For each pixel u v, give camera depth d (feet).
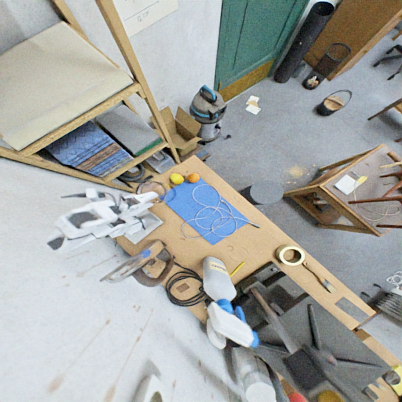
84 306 0.843
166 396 0.707
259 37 3.076
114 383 0.673
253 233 1.501
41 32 1.439
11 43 1.437
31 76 1.416
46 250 0.950
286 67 4.080
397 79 4.576
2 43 1.408
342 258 4.218
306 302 1.029
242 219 1.480
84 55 1.424
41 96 1.403
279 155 4.414
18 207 1.059
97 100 1.372
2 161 1.325
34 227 1.021
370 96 4.539
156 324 1.096
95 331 0.783
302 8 3.019
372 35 3.405
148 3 1.721
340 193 2.819
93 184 2.438
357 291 4.158
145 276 0.927
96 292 0.963
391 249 4.236
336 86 4.559
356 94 4.542
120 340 0.835
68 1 1.411
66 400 0.543
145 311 1.120
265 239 1.497
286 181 4.363
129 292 1.157
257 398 1.022
